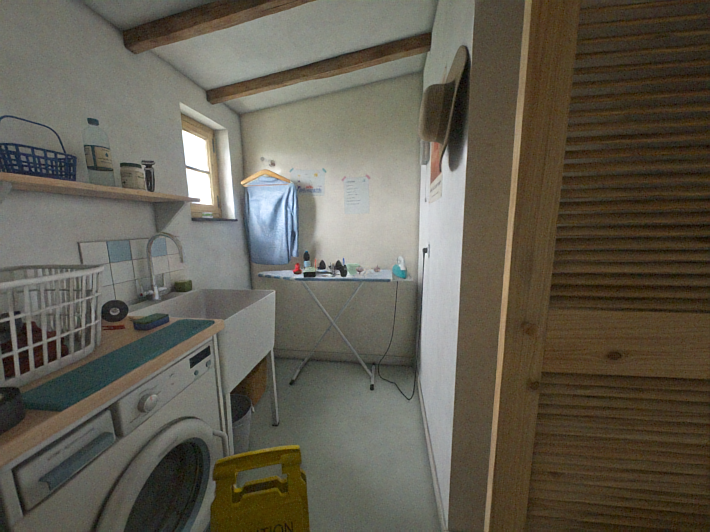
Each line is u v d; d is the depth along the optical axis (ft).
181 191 5.534
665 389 2.323
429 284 5.299
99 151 3.531
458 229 3.053
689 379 2.290
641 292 2.191
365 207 7.477
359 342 8.142
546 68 1.993
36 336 2.377
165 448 2.615
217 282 6.713
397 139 7.079
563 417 2.445
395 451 5.002
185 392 3.071
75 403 1.873
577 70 2.000
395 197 7.319
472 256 2.891
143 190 4.098
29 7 3.196
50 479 1.803
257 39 4.890
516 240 2.207
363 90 7.015
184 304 5.112
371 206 7.452
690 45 1.923
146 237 4.754
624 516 2.531
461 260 2.915
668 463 2.407
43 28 3.326
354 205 7.513
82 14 3.741
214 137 7.101
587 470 2.480
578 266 2.228
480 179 2.760
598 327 2.241
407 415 5.934
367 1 4.415
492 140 2.688
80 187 3.099
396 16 4.827
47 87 3.370
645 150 2.044
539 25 1.956
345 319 8.093
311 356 8.415
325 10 4.472
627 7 1.889
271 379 5.461
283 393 6.772
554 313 2.264
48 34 3.374
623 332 2.224
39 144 3.299
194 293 5.381
